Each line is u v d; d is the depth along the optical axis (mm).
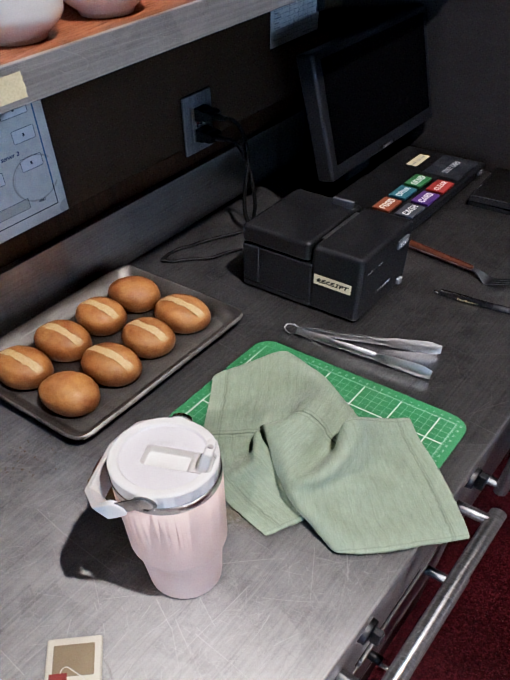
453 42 1206
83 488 767
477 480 828
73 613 651
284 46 1201
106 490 553
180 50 1002
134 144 1020
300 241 931
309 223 964
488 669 1387
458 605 1496
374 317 984
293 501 711
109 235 1052
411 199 1194
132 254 1119
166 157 1092
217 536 574
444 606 793
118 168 1017
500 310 976
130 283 998
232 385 870
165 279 1042
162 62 985
